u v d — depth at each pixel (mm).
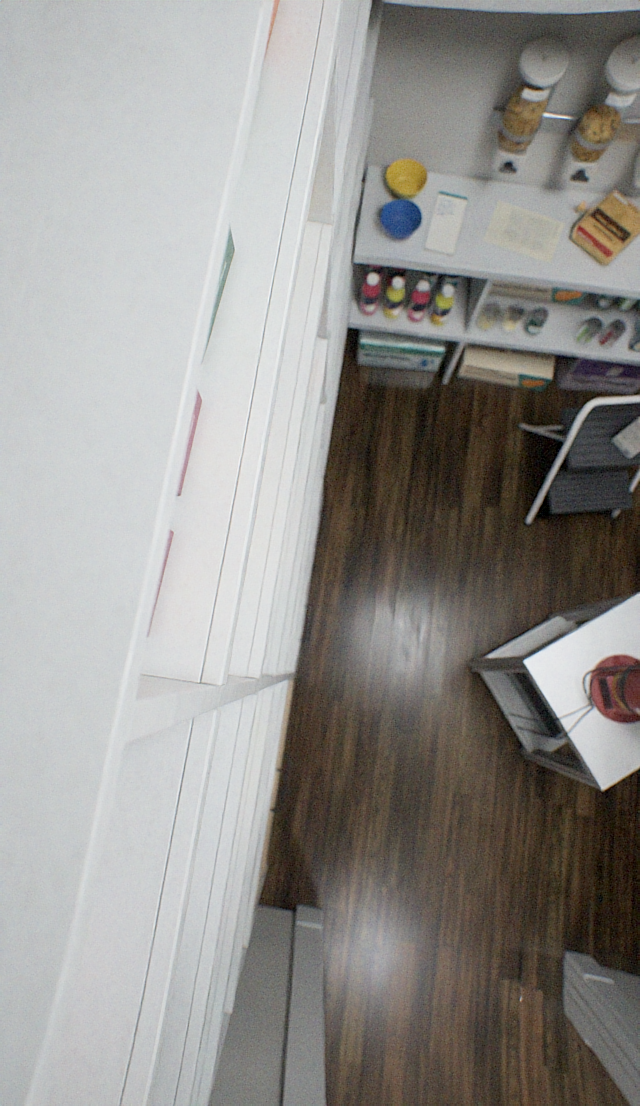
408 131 2015
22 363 301
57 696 269
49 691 270
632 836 2512
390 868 2496
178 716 390
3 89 333
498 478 2825
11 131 329
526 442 2859
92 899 268
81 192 321
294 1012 1711
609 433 2374
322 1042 1602
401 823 2530
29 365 301
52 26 341
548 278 2071
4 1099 241
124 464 290
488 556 2752
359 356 2863
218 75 335
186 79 335
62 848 256
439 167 2136
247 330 590
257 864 1784
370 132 2040
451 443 2862
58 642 274
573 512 2790
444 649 2671
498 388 2915
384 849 2511
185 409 302
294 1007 1735
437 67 1797
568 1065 2361
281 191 621
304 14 664
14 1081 241
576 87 1802
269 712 1215
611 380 2787
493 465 2838
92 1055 469
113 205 319
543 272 2075
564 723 1904
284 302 596
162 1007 475
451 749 2587
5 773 263
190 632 532
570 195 2135
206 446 567
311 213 1007
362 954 2432
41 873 255
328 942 2442
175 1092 778
